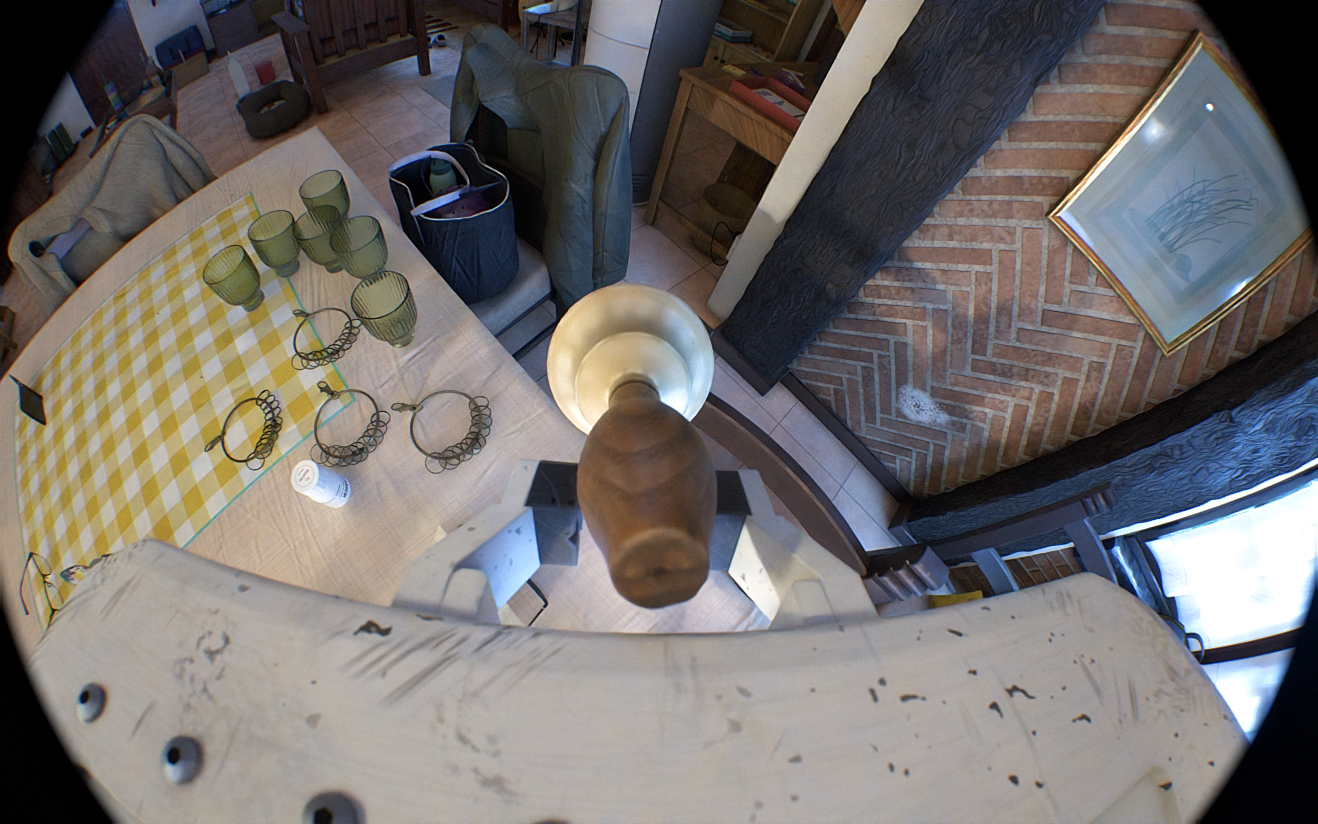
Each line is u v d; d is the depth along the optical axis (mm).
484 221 721
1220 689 408
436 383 519
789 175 1052
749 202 1681
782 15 1796
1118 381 659
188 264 476
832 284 1060
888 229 843
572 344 177
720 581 497
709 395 484
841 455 1540
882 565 421
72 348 333
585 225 883
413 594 52
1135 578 737
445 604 52
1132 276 522
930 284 946
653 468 57
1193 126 258
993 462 1089
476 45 632
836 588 61
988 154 639
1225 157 230
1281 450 266
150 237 468
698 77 1152
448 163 819
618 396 116
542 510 75
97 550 264
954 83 532
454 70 2182
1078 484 769
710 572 499
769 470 491
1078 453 796
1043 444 919
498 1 2221
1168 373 539
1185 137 285
